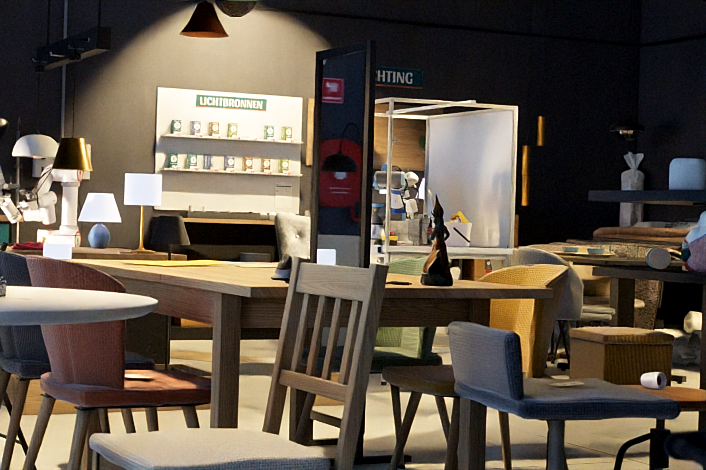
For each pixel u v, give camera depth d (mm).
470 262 11978
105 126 10973
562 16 12780
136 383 3940
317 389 3111
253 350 10186
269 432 3294
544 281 4637
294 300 3314
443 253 3942
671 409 2905
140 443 3008
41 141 8434
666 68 12812
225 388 3854
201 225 11300
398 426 5414
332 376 5718
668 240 11007
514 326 4697
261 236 11526
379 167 11987
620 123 12296
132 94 11061
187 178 11253
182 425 6412
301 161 11698
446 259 3948
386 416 6922
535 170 12692
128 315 2632
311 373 3170
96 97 10937
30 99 10716
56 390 3917
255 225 11501
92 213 8604
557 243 11743
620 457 3787
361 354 2957
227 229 11397
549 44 12727
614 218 13078
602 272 6430
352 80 5618
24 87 10695
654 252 6441
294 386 3218
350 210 5607
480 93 12426
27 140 8431
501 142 8712
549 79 12735
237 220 10971
